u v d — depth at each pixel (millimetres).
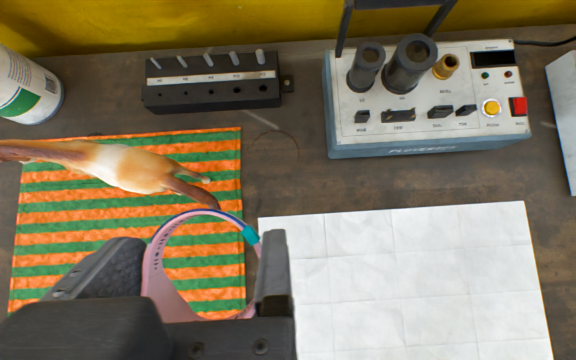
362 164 394
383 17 412
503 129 330
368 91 339
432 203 385
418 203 385
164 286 141
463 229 378
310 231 381
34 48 435
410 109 322
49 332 51
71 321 53
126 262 121
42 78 382
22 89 356
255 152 399
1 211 392
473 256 373
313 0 371
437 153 395
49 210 388
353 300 367
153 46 447
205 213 137
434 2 265
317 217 384
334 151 342
